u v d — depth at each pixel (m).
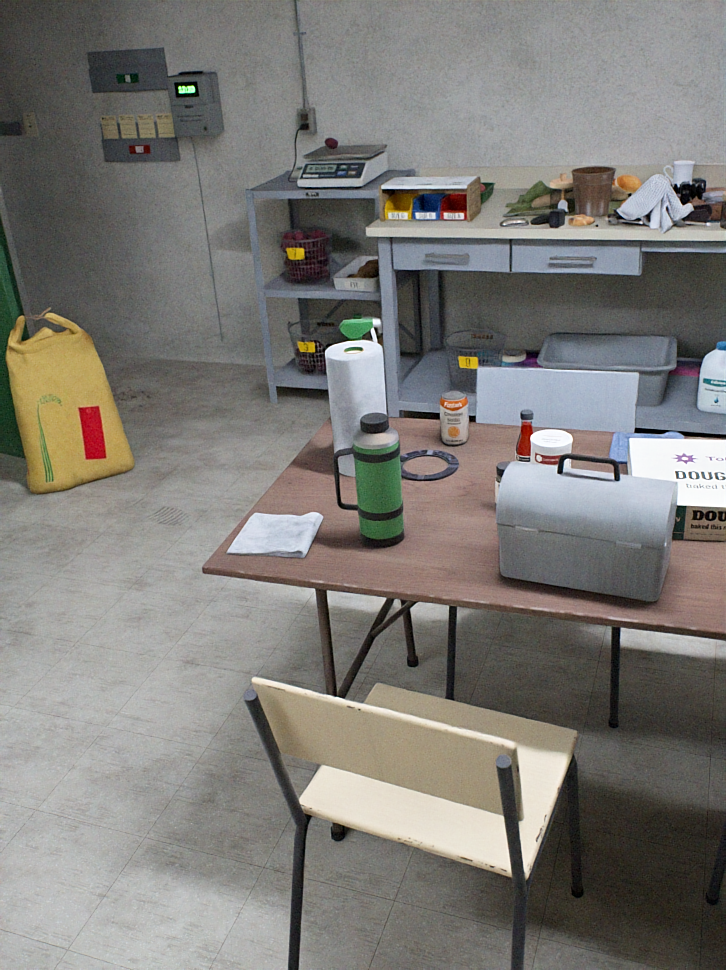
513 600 1.686
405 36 4.024
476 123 4.088
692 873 2.030
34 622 3.039
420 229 3.596
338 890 2.054
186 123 4.394
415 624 2.887
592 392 2.494
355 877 2.081
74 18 4.484
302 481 2.153
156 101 4.534
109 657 2.847
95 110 4.663
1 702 2.696
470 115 4.081
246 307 4.880
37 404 3.674
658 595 1.643
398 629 2.871
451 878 2.061
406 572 1.790
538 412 2.548
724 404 3.641
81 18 4.472
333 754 1.507
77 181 4.878
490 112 4.048
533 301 4.358
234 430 4.276
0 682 2.777
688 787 2.242
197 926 1.999
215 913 2.024
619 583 1.655
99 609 3.078
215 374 4.931
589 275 4.219
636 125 3.880
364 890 2.049
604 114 3.902
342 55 4.147
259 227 4.652
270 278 4.758
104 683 2.740
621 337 4.005
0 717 2.639
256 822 2.239
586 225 3.446
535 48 3.877
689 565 1.745
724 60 3.672
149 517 3.607
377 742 1.428
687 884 2.006
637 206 3.315
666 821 2.157
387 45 4.065
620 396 2.475
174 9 4.304
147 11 4.350
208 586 3.154
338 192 3.954
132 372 5.046
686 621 1.598
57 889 2.108
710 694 2.520
